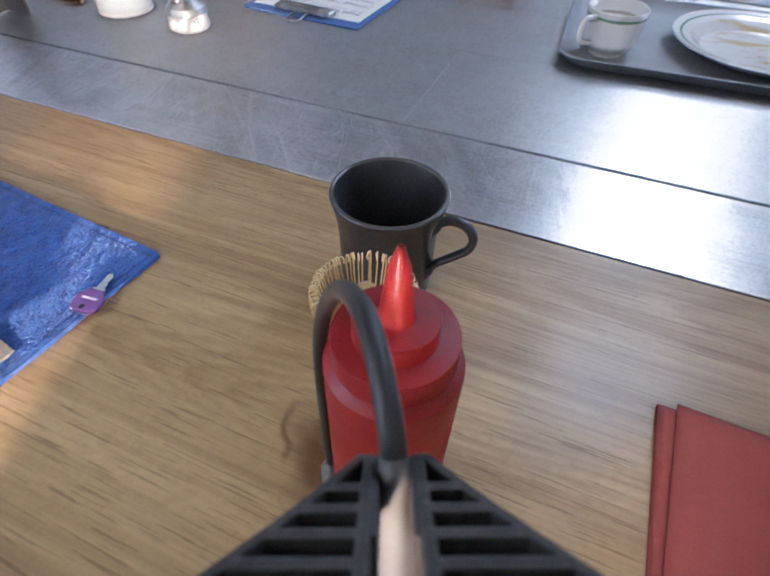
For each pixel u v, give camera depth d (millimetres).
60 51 751
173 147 577
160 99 651
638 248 463
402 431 109
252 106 640
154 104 642
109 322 402
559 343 390
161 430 339
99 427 340
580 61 707
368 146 578
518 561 79
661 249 462
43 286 422
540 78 704
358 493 102
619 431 340
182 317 406
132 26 823
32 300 411
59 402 352
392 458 107
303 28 823
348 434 194
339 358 173
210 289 427
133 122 611
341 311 188
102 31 808
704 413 344
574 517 302
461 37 801
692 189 532
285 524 92
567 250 463
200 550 288
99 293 410
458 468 322
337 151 571
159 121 613
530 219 491
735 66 673
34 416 345
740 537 291
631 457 328
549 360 379
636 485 315
